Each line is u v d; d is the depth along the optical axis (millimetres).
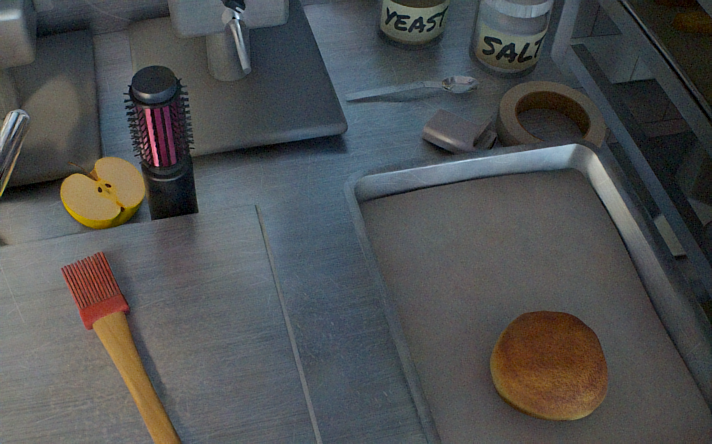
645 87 1256
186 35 756
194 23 747
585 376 582
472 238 720
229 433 549
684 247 836
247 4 744
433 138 811
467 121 815
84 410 557
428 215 731
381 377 656
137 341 593
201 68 855
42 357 582
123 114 842
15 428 546
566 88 844
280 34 892
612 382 630
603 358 596
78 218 711
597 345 601
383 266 691
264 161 802
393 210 734
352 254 733
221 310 612
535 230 726
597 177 749
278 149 813
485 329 658
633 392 625
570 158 768
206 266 636
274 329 602
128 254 642
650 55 836
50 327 599
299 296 705
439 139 807
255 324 604
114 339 582
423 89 872
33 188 777
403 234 715
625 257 706
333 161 804
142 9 912
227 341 595
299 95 830
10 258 638
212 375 577
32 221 751
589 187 756
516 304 673
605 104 952
